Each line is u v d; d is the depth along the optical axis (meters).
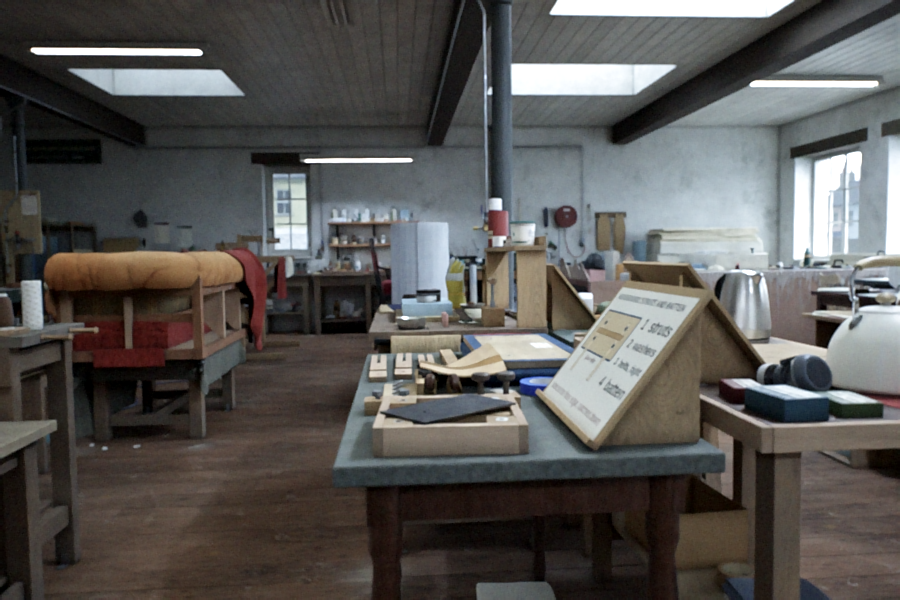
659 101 8.923
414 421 1.226
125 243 10.251
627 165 10.933
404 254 7.529
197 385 4.418
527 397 1.673
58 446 2.612
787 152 10.887
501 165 3.834
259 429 4.651
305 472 3.716
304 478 3.615
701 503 2.315
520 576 2.488
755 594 1.337
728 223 11.114
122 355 4.167
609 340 1.480
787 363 1.470
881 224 8.802
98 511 3.187
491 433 1.202
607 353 1.439
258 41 6.344
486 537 2.834
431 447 1.200
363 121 10.232
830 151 9.999
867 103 9.020
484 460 1.171
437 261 7.548
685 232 10.460
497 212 3.334
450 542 2.790
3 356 2.221
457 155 10.720
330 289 10.688
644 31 6.212
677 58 7.107
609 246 10.946
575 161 10.866
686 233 10.461
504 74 3.806
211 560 2.657
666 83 8.161
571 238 10.932
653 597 1.269
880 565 2.534
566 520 2.921
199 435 4.437
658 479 1.249
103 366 4.155
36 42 6.220
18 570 2.141
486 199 3.883
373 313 10.760
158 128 10.356
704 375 1.590
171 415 4.431
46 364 2.591
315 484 3.518
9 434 2.051
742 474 2.447
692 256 8.596
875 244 8.920
